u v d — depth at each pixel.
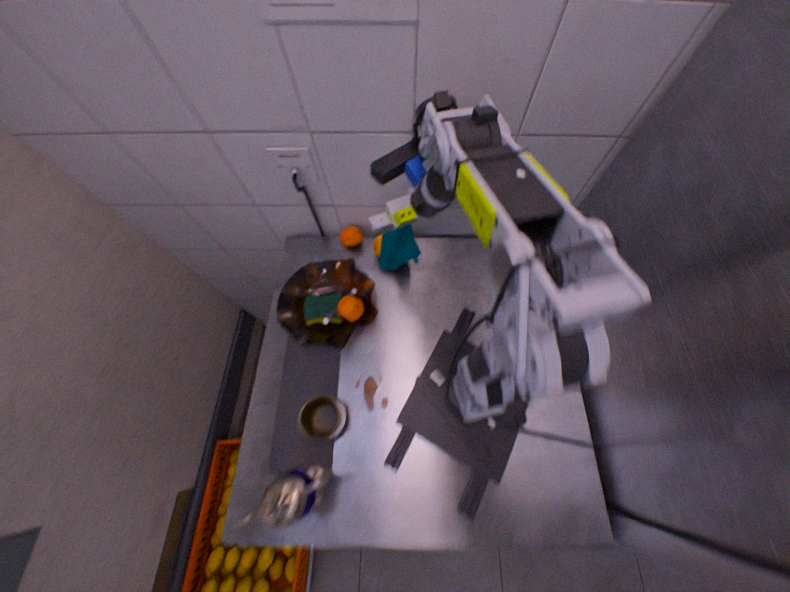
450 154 0.313
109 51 0.429
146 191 0.693
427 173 0.445
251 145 0.579
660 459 0.455
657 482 0.459
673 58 0.431
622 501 0.534
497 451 0.555
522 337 0.229
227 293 1.219
